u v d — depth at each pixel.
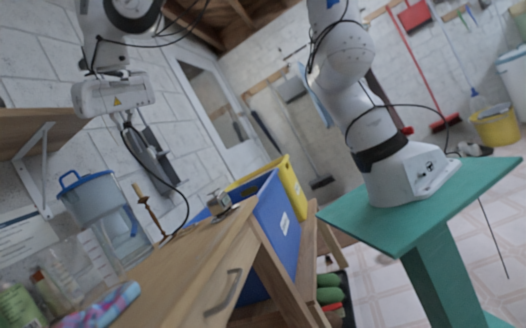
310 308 0.697
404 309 1.033
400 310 1.039
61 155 0.699
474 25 1.994
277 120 2.649
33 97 0.693
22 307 0.403
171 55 1.729
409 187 0.495
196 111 1.634
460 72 2.110
